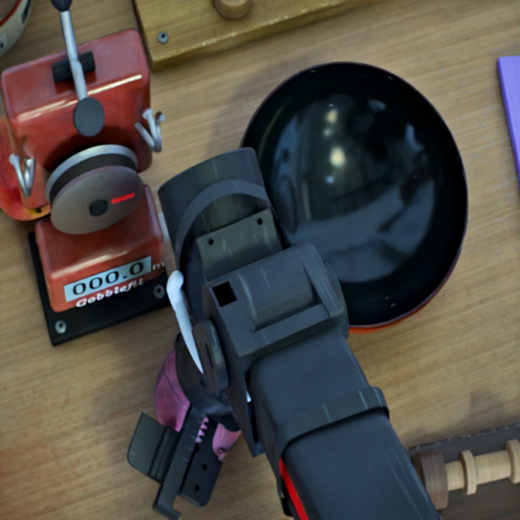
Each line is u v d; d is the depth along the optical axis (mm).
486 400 1000
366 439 603
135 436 849
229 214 740
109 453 966
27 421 970
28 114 834
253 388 648
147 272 960
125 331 1000
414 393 998
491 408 998
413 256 1001
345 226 1026
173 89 1076
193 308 755
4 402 974
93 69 840
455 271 1036
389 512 573
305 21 1100
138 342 998
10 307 1001
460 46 1109
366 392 617
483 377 1006
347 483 587
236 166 747
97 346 995
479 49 1109
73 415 974
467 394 1001
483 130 1082
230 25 1079
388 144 1026
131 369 990
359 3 1108
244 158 752
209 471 846
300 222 1018
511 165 1072
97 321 993
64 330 987
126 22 1095
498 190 1064
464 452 894
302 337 653
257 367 645
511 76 1090
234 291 673
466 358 1011
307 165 1027
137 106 868
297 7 1090
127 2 1102
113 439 970
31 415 972
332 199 1030
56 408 975
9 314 999
